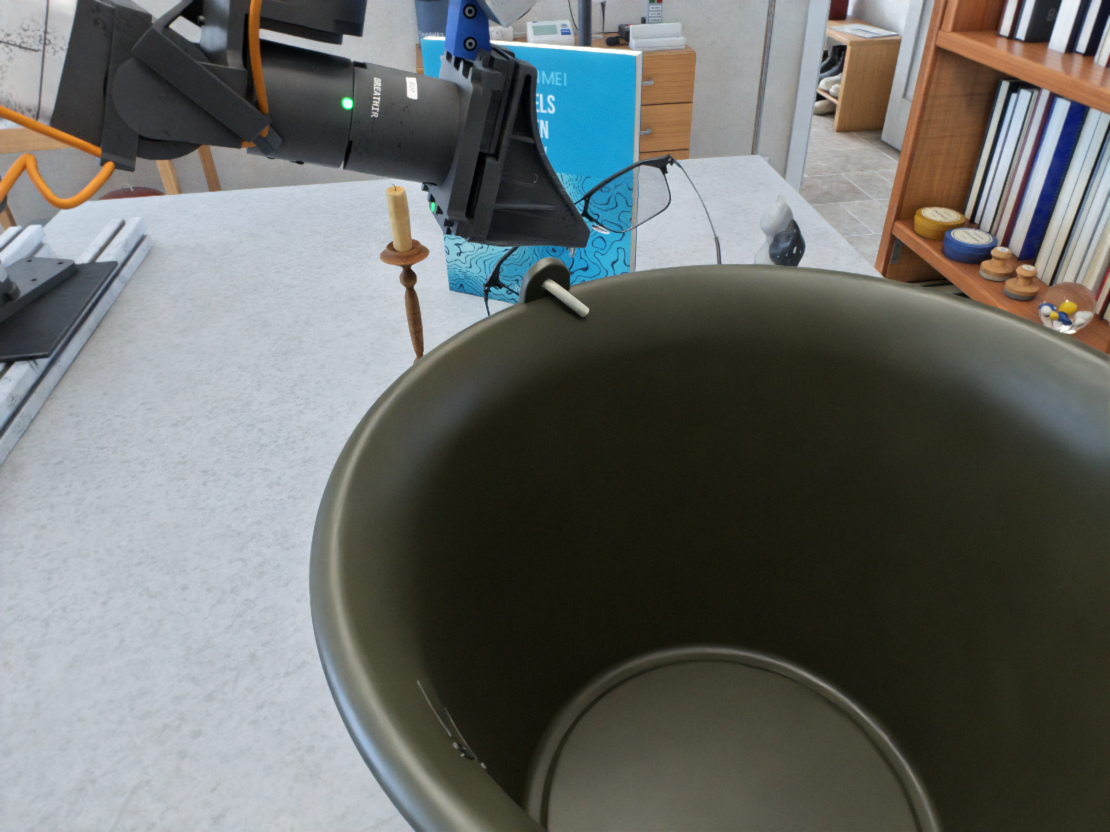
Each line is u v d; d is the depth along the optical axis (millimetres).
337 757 437
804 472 415
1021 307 1167
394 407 300
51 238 1036
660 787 412
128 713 461
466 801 177
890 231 1447
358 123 399
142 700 468
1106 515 303
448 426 319
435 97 414
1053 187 1221
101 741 447
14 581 547
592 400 385
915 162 1372
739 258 933
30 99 320
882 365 372
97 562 560
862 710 448
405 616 247
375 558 250
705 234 991
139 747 443
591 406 386
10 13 304
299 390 731
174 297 889
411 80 411
